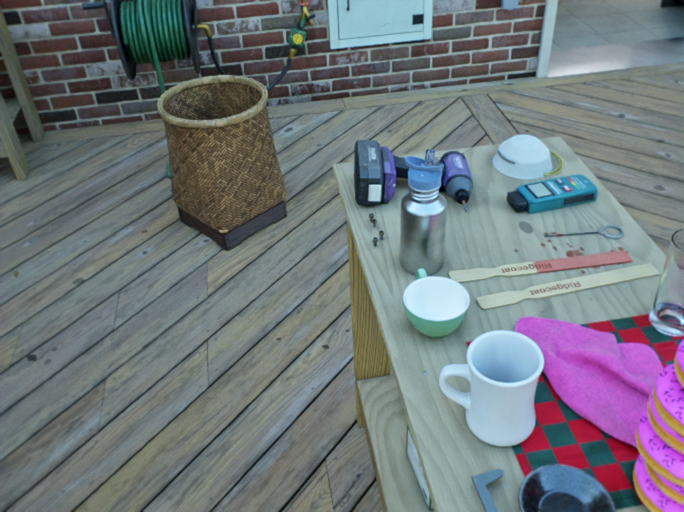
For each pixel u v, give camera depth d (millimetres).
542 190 1245
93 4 2801
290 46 3308
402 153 3033
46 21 3053
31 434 1885
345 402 1927
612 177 2801
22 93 3115
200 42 3224
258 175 2435
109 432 1878
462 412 888
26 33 3070
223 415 1908
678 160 2884
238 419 1894
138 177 2967
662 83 3489
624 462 817
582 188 1246
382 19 3285
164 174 2977
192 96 2511
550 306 1041
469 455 836
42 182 2968
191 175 2376
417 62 3468
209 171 2322
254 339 2142
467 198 1230
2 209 2808
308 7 3208
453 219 1234
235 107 2576
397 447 1561
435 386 925
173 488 1729
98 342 2171
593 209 1240
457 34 3413
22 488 1749
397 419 1624
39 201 2844
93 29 3108
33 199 2859
